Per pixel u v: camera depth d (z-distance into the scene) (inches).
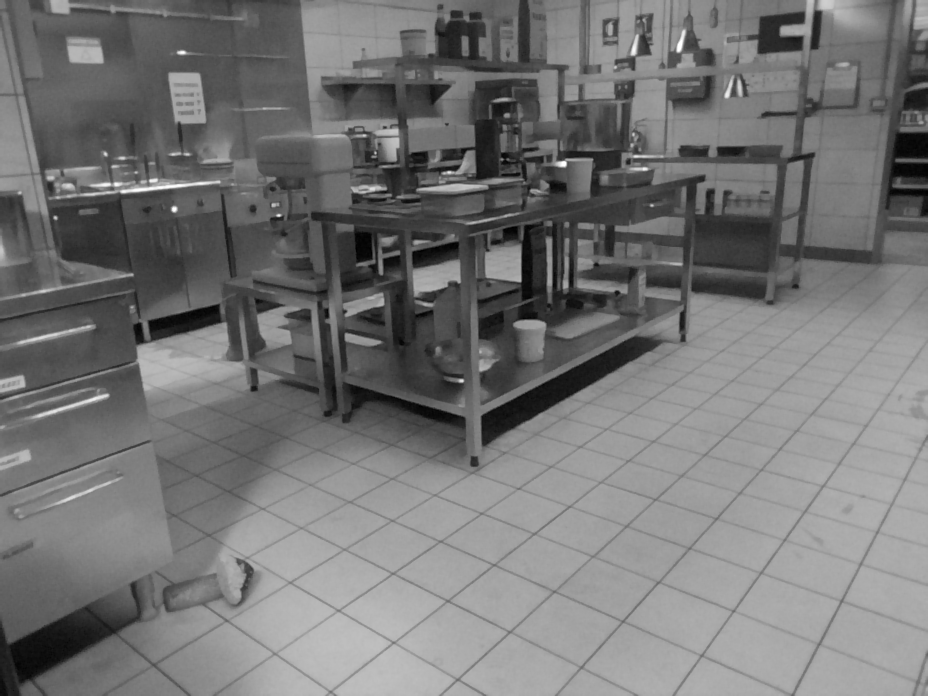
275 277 126.99
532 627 71.52
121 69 181.93
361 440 114.46
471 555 83.71
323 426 120.21
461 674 65.87
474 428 102.18
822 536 84.68
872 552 81.35
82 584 66.20
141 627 73.62
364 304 197.92
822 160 224.98
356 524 90.84
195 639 71.70
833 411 118.61
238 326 154.18
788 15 175.79
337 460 108.08
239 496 98.75
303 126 226.30
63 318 61.18
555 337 132.64
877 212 218.93
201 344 167.49
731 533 85.95
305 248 127.23
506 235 300.59
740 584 76.77
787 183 233.03
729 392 128.03
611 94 263.12
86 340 62.93
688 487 96.68
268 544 87.25
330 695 64.03
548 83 278.05
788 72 224.73
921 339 152.23
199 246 175.38
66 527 64.24
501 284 177.96
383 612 74.51
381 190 142.93
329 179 119.36
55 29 169.20
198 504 97.07
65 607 65.34
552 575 79.43
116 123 183.13
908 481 96.12
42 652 70.63
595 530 87.61
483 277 187.13
